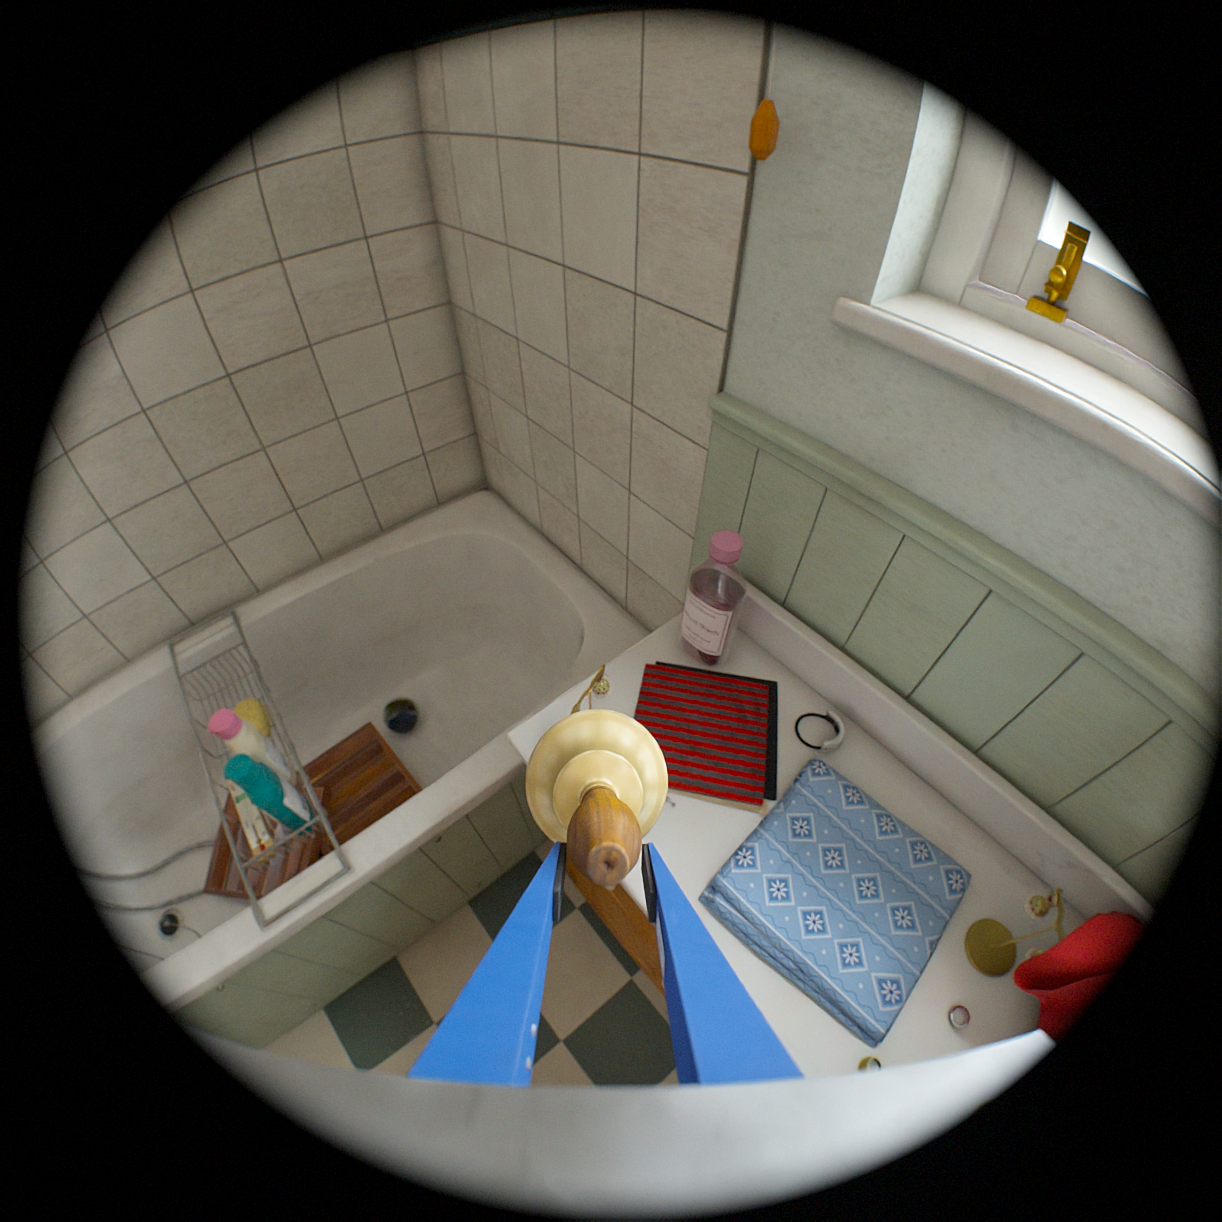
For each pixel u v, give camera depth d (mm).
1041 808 528
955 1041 439
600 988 1118
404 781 1224
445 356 1083
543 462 1053
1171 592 350
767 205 456
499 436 1156
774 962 490
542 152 616
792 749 646
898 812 594
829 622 656
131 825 1068
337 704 1342
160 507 869
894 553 536
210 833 1151
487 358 1015
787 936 501
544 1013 1082
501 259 809
